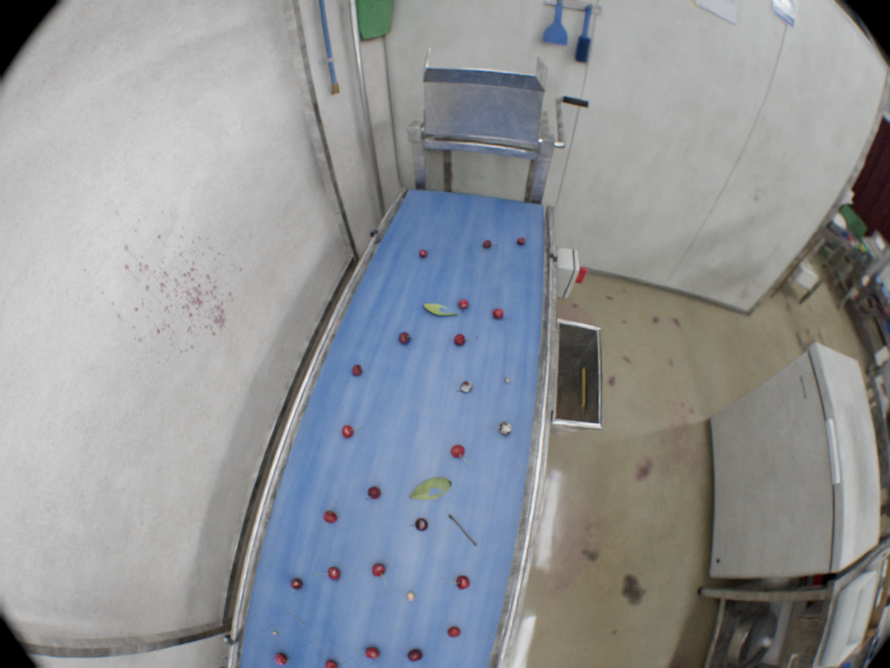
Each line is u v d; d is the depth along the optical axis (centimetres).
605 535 118.1
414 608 42.5
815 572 38.0
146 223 38.4
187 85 33.4
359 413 61.2
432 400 62.6
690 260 164.1
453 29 90.6
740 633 57.6
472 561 47.1
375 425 59.9
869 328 182.3
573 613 100.3
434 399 62.7
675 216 143.3
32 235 14.6
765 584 72.9
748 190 109.8
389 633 39.7
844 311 193.9
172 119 34.5
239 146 55.5
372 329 71.2
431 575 45.8
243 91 48.5
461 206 94.9
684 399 150.5
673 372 159.3
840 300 189.4
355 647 37.8
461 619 41.5
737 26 44.0
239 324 73.0
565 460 137.5
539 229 89.3
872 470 39.1
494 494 53.2
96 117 18.2
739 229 131.6
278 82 57.7
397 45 99.5
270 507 50.9
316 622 39.8
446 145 88.9
